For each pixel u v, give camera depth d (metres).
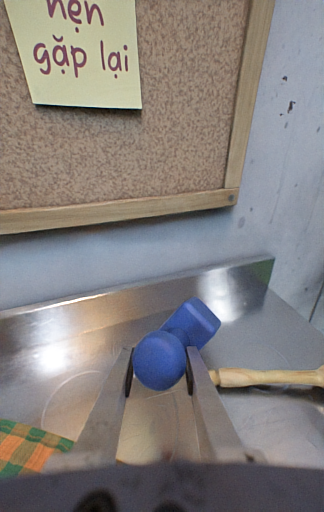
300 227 0.385
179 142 0.252
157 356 0.137
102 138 0.228
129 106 0.218
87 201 0.248
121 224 0.284
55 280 0.290
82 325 0.314
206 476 0.066
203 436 0.106
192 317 0.172
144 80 0.219
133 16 0.200
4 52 0.188
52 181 0.231
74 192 0.241
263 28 0.230
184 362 0.141
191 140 0.255
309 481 0.067
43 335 0.301
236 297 0.379
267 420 0.246
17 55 0.190
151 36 0.209
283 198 0.348
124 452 0.224
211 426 0.101
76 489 0.064
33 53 0.190
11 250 0.259
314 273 0.452
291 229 0.381
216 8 0.216
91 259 0.292
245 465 0.069
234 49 0.233
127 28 0.201
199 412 0.116
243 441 0.232
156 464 0.068
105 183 0.246
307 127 0.309
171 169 0.262
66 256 0.281
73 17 0.190
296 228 0.384
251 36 0.229
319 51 0.273
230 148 0.269
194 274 0.339
